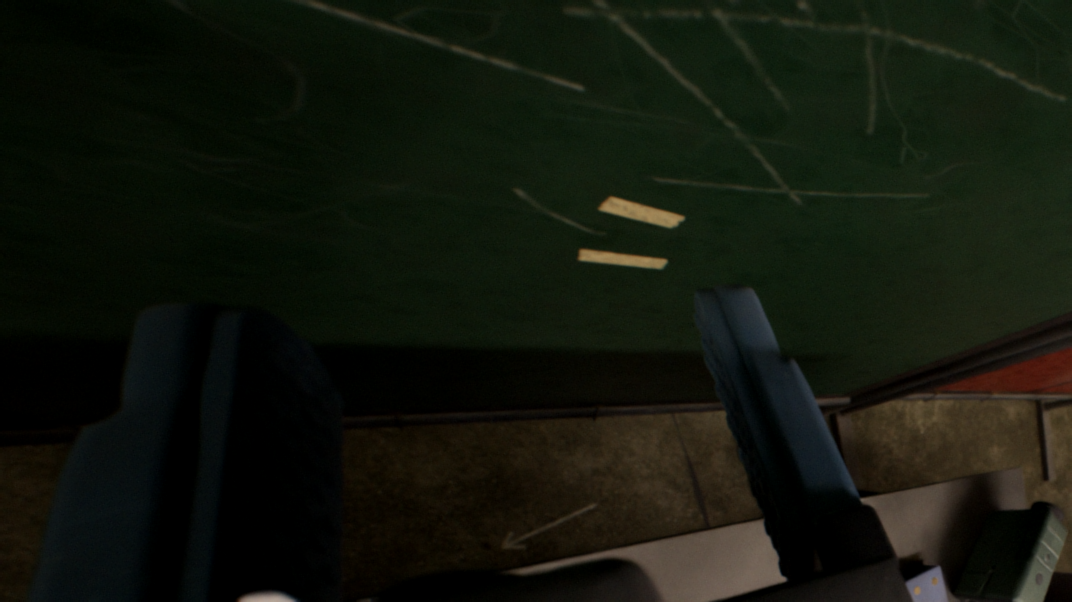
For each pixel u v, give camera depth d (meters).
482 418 0.662
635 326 0.426
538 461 0.880
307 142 0.185
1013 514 0.469
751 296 0.094
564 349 0.456
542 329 0.400
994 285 0.467
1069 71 0.209
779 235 0.309
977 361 0.797
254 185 0.201
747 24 0.165
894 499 0.417
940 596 0.429
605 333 0.432
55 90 0.151
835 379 0.804
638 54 0.170
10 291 0.245
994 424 1.702
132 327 0.297
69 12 0.132
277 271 0.263
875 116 0.218
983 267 0.417
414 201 0.226
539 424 0.879
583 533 0.928
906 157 0.250
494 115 0.186
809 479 0.076
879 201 0.288
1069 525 2.038
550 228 0.263
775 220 0.291
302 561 0.064
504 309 0.353
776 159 0.236
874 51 0.184
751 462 0.083
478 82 0.171
